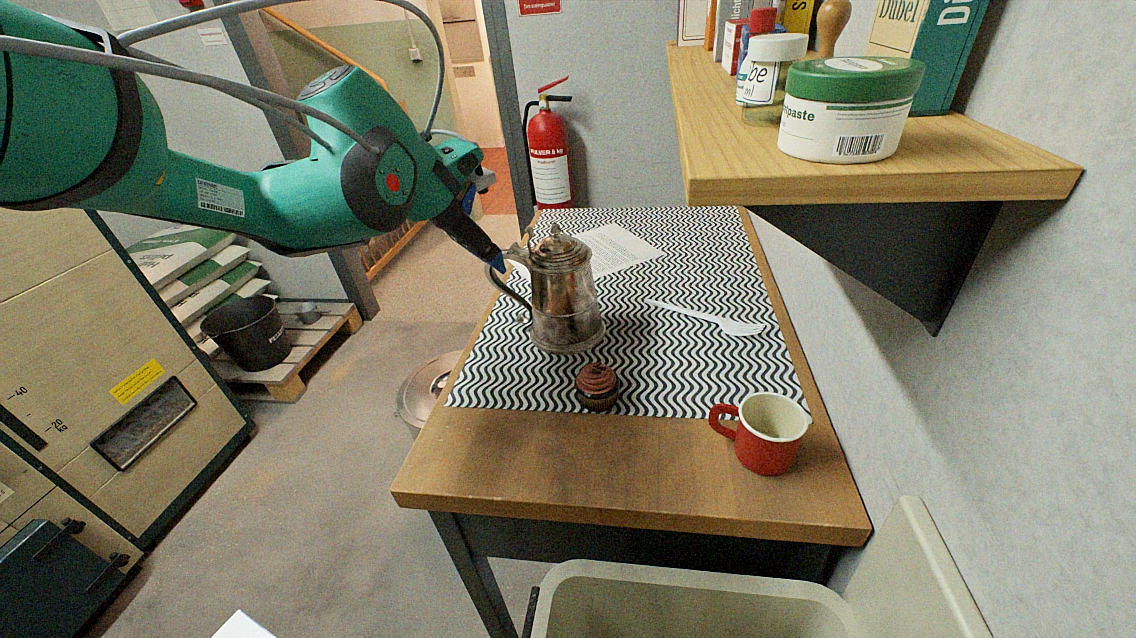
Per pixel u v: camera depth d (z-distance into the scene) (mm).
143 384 1425
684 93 501
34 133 237
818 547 539
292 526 1505
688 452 573
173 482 1521
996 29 325
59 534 1158
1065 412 265
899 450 439
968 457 345
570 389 678
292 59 2966
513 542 640
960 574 351
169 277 1842
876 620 437
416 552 1402
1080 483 255
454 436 623
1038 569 281
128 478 1389
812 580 586
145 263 1810
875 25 389
